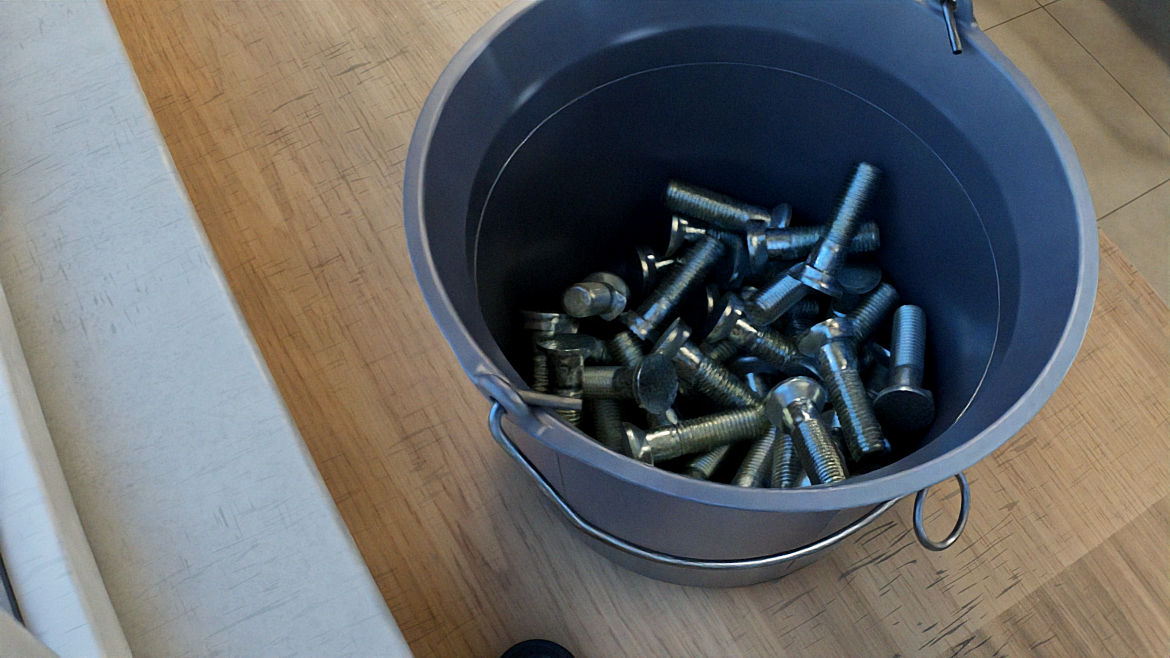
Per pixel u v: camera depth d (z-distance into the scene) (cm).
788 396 59.9
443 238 50.3
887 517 66.7
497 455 68.4
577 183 66.2
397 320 72.8
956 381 58.6
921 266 64.1
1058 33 211.0
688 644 62.9
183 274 59.0
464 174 53.8
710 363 64.8
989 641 62.9
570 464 52.9
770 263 69.2
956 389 57.9
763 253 66.1
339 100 81.8
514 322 67.1
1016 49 208.3
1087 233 49.1
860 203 62.4
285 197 77.5
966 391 55.4
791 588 64.5
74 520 50.4
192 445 54.2
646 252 70.6
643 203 71.0
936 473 43.4
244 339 57.1
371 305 73.3
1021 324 50.7
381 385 70.5
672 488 43.0
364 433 68.9
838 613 63.8
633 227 72.6
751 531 52.6
